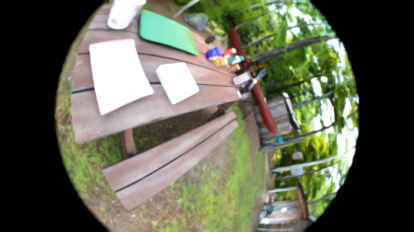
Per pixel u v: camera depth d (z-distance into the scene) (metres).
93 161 0.436
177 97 0.398
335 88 2.079
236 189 1.968
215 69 0.867
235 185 1.978
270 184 5.899
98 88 0.164
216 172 1.625
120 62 0.208
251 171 2.961
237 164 2.290
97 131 0.170
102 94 0.172
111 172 0.328
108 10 0.154
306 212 1.631
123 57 0.216
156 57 0.397
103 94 0.174
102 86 0.170
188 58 0.593
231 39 3.051
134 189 0.389
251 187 2.705
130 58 0.239
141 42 0.338
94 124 0.166
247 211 2.135
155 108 0.347
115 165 0.362
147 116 0.314
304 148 8.266
